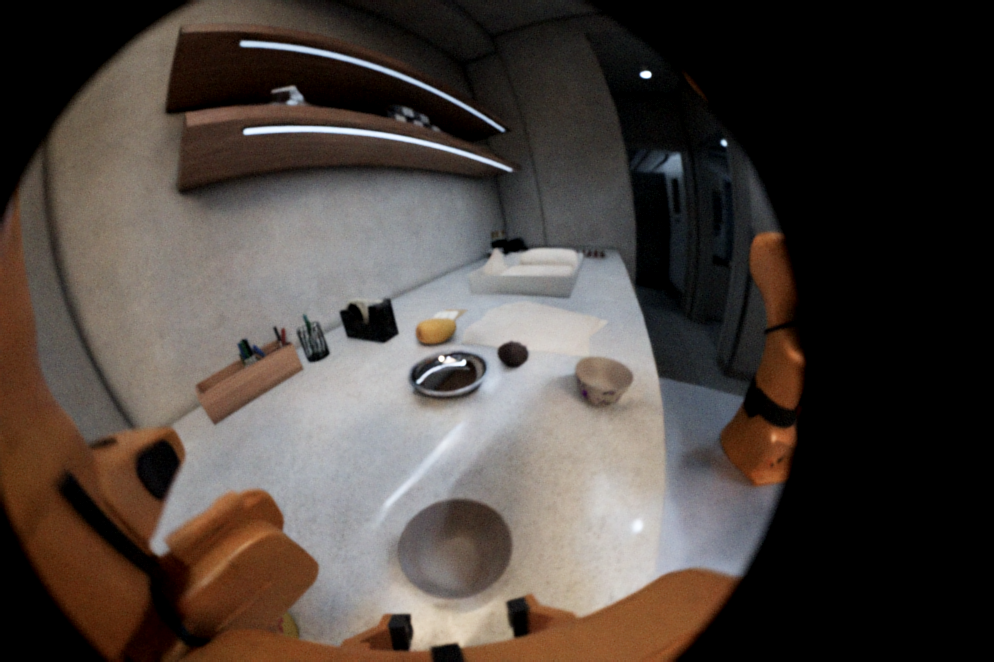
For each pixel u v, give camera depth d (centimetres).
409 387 50.0
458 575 18.1
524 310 69.8
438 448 34.5
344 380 58.9
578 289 77.5
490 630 13.0
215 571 7.1
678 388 35.7
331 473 34.6
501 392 41.5
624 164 100.7
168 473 8.5
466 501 21.5
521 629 6.9
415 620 15.5
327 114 43.3
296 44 31.2
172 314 56.3
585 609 11.2
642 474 19.5
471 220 156.3
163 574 6.7
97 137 21.7
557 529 19.3
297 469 36.5
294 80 48.0
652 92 75.9
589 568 14.3
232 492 9.7
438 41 91.6
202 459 42.5
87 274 34.8
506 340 56.1
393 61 49.5
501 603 14.9
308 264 84.9
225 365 70.6
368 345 74.2
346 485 32.2
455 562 19.3
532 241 187.4
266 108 33.7
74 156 18.7
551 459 27.1
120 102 21.0
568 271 77.1
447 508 22.1
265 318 77.8
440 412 41.3
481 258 172.5
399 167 104.3
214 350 67.4
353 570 21.2
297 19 41.6
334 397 53.3
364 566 21.5
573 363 42.4
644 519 15.2
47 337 20.9
